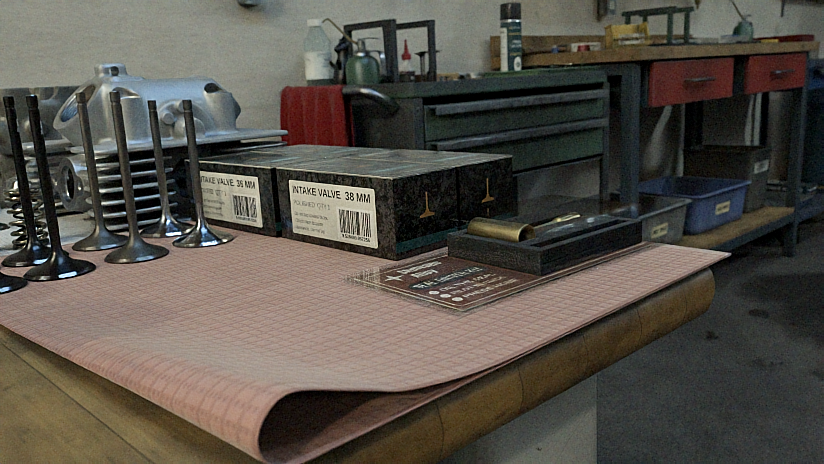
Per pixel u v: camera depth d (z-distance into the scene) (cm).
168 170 53.1
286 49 190.9
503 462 31.5
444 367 24.4
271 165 46.2
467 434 24.8
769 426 173.0
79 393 24.7
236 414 19.0
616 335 30.9
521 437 32.2
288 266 39.4
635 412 182.7
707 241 260.2
